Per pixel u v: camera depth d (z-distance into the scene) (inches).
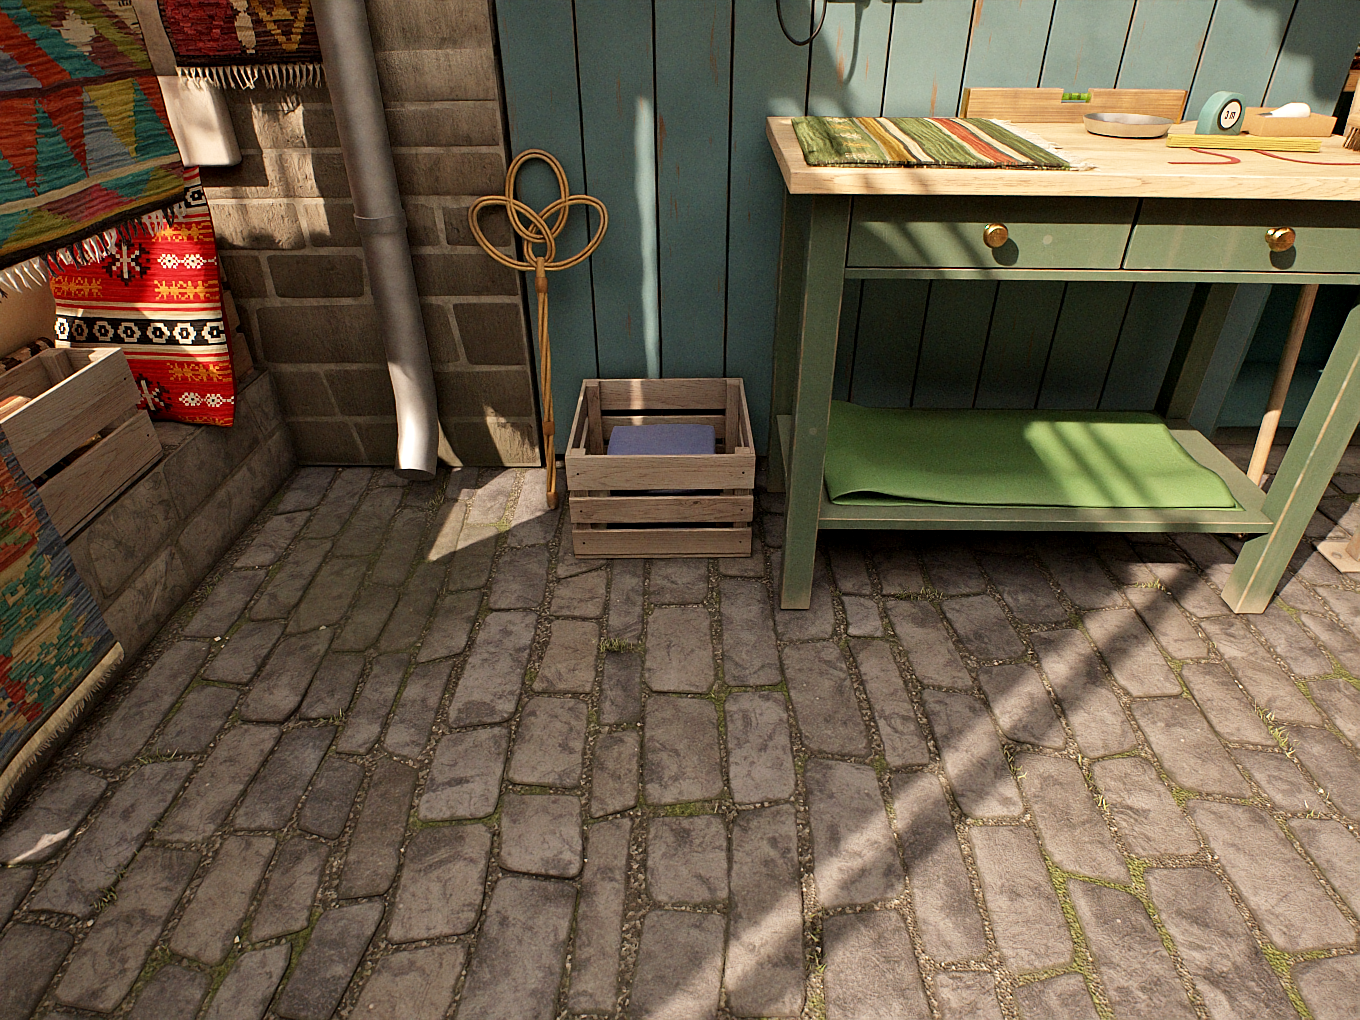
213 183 63.19
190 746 48.70
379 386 72.69
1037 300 67.13
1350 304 84.99
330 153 61.82
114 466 53.11
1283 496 53.40
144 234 53.37
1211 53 56.72
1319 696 51.54
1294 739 48.56
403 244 62.75
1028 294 66.87
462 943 38.67
